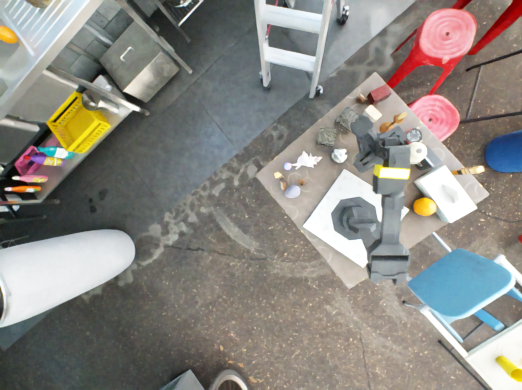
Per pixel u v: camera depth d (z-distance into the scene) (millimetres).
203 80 1893
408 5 1582
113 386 2218
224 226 1920
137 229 2081
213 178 1919
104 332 2207
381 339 1723
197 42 1888
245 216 1881
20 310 1256
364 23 1641
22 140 1507
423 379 1679
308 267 1802
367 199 983
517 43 1477
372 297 1721
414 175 959
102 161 2118
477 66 1472
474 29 1139
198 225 1965
